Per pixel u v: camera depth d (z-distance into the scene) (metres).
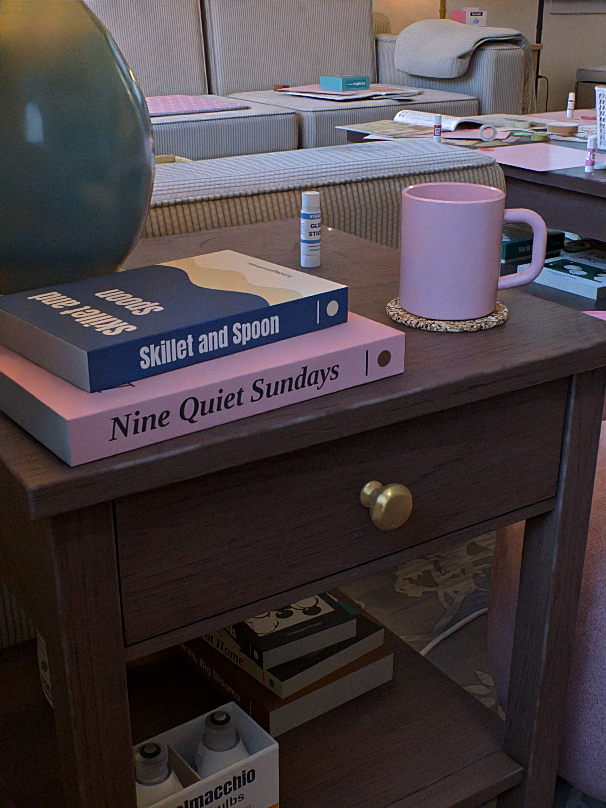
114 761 0.686
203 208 1.206
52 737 1.013
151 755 0.838
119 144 0.795
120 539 0.635
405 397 0.701
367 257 1.030
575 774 1.073
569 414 0.829
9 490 0.603
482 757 0.989
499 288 0.842
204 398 0.633
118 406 0.598
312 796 0.941
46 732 1.020
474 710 1.052
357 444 0.717
